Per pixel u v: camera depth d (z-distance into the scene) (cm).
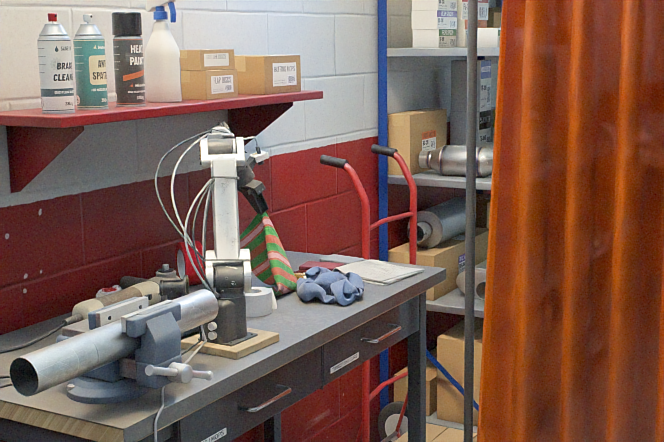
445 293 374.3
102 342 165.2
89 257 239.2
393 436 363.0
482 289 362.8
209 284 201.2
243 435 302.3
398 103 375.3
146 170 254.6
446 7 356.4
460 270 385.1
